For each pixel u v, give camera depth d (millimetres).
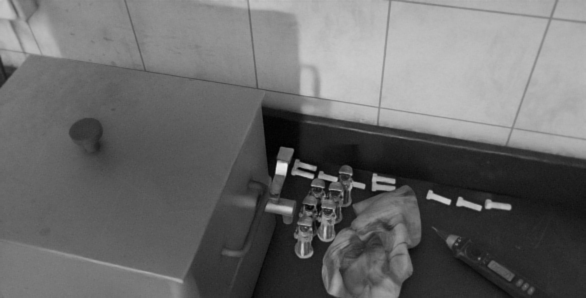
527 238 924
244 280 801
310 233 887
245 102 720
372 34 833
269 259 919
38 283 668
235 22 883
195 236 594
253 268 840
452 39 804
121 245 591
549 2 728
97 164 664
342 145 994
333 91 933
